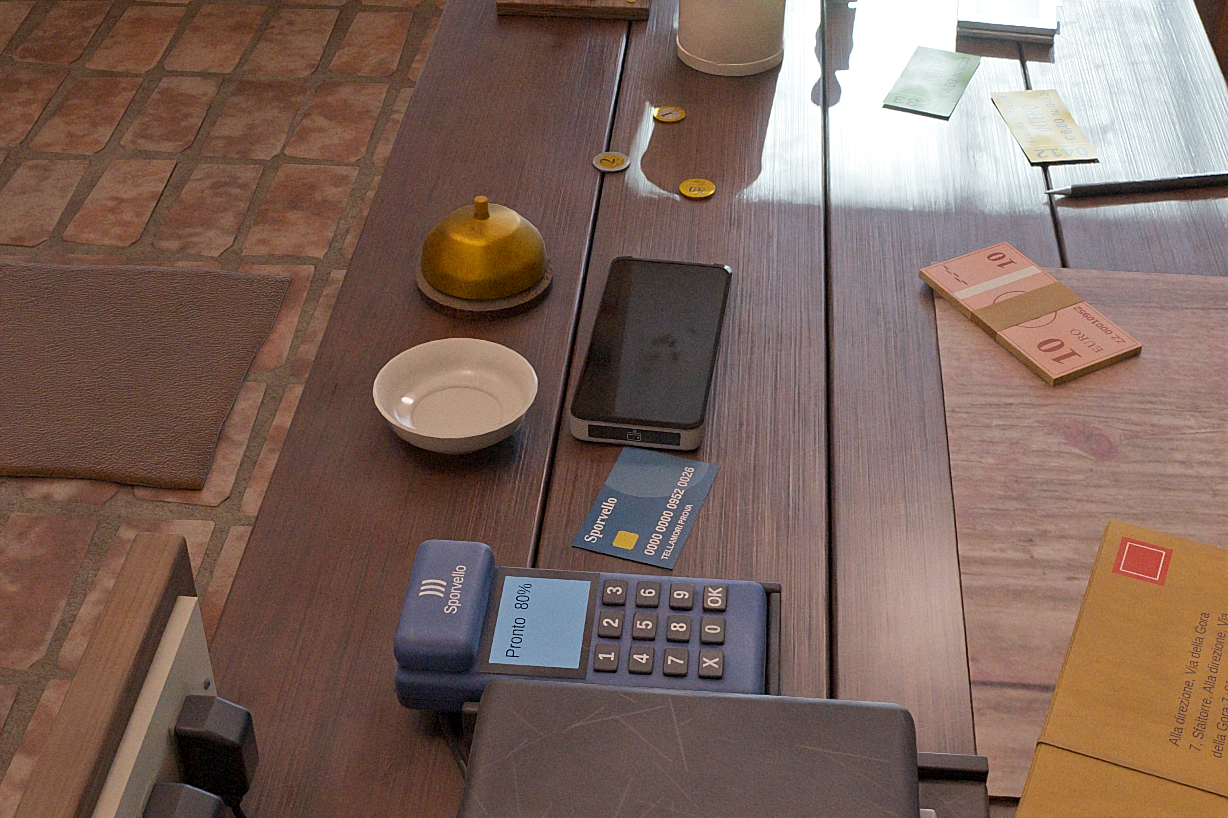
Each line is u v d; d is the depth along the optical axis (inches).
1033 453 38.12
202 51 132.03
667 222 45.59
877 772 24.53
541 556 35.75
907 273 43.78
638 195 46.62
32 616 85.43
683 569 35.45
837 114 50.09
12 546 89.35
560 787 24.31
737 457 38.20
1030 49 53.31
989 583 34.96
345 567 35.47
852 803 24.10
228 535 90.18
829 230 45.35
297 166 118.86
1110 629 33.22
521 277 41.99
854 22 54.68
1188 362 40.71
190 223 113.20
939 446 38.50
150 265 109.43
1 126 123.17
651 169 47.67
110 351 101.99
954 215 45.90
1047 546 35.81
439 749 31.76
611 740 24.98
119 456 94.36
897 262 44.16
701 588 32.77
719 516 36.70
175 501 92.13
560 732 25.09
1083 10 55.44
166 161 119.37
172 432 95.95
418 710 32.49
